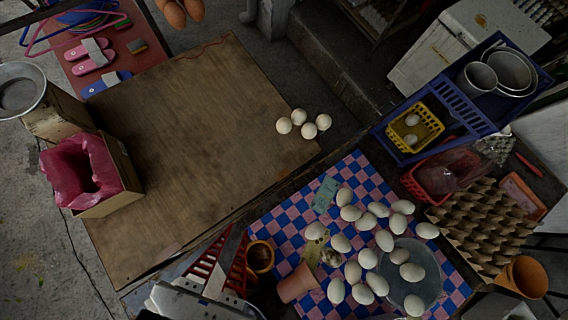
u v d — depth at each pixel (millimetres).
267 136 851
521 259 1256
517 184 870
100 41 1328
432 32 1237
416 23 1701
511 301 1441
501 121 538
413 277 546
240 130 849
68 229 1508
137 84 871
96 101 838
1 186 1552
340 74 1767
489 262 763
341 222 779
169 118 841
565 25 1994
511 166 895
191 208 755
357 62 1723
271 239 746
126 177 684
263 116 873
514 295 1608
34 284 1404
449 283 749
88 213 638
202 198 767
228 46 954
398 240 724
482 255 741
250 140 841
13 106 573
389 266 701
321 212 779
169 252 712
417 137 822
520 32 1127
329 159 843
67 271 1438
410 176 758
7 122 1682
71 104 711
